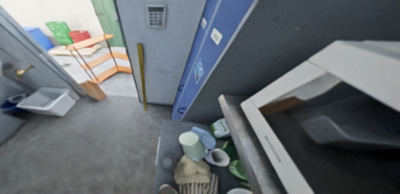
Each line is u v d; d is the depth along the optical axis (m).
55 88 1.798
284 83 0.231
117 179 1.155
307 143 0.183
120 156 1.314
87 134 1.516
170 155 0.545
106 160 1.284
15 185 1.123
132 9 0.733
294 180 0.193
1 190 1.095
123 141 1.444
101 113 1.773
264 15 0.240
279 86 0.240
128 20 0.795
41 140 1.458
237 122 0.321
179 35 0.845
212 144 0.639
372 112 0.131
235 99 0.388
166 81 1.346
